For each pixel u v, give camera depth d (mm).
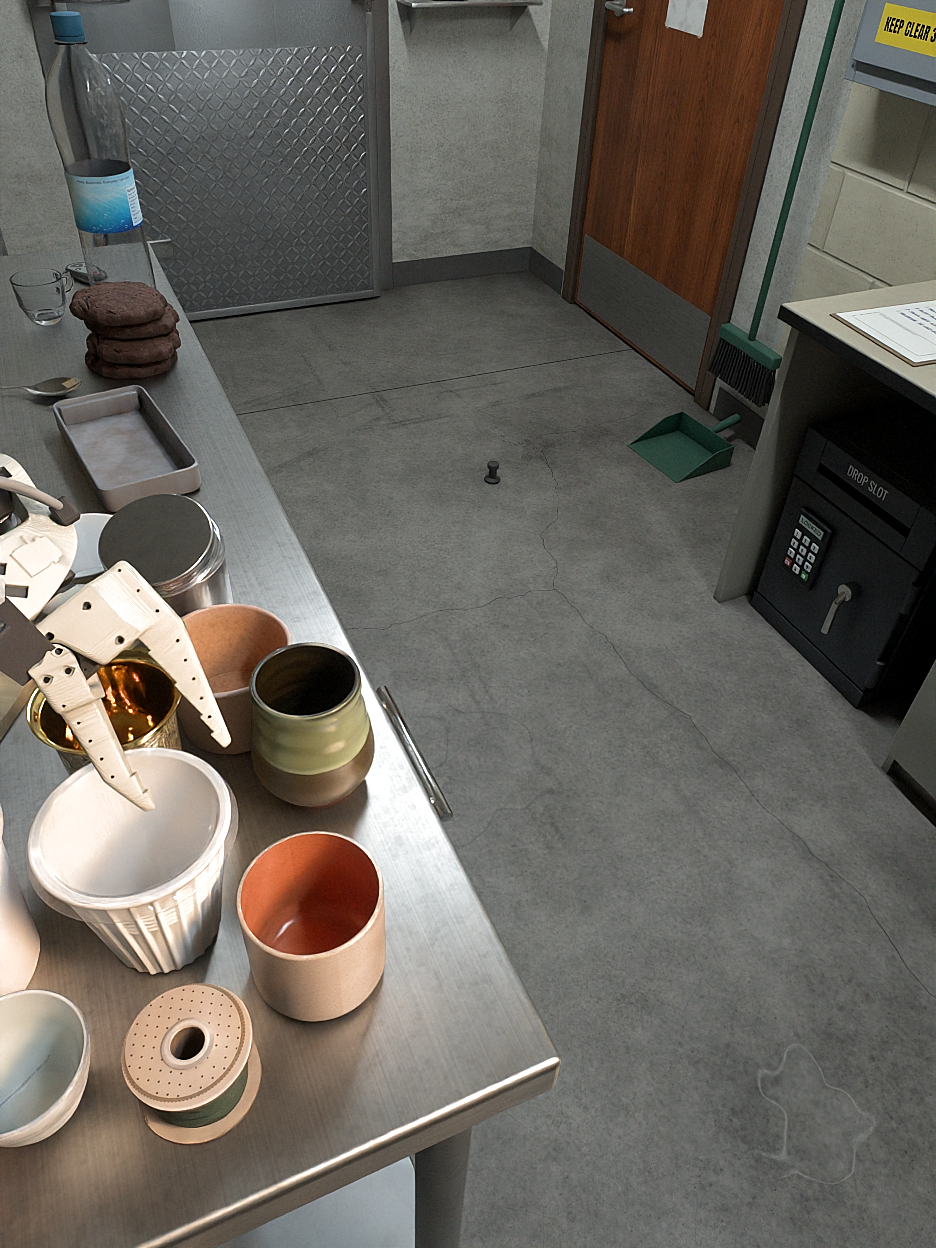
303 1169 462
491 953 555
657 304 3104
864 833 1732
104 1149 465
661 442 2810
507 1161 1281
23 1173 455
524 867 1644
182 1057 483
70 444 939
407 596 2206
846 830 1736
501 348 3278
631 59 2913
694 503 2567
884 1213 1252
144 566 659
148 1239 437
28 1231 437
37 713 544
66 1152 463
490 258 3761
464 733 1881
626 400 3017
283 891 547
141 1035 464
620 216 3177
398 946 556
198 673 437
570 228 3468
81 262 1335
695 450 2781
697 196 2785
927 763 1713
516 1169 1274
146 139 2893
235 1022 471
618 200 3165
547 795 1769
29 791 631
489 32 3214
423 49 3160
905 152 2092
